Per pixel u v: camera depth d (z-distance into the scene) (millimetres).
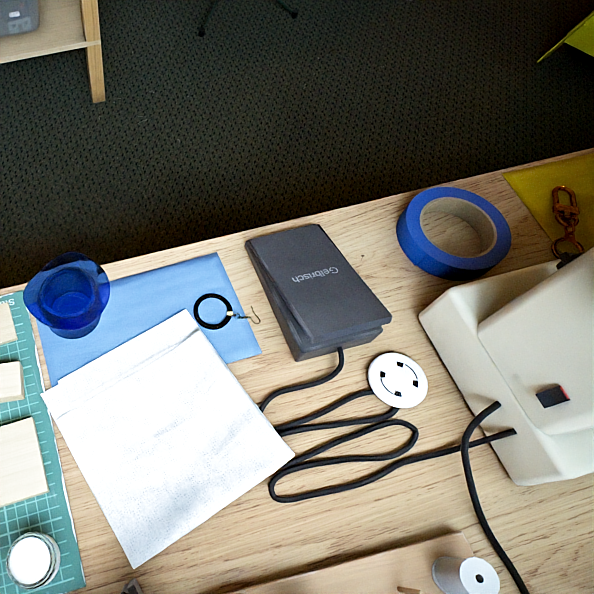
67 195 1551
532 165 633
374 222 599
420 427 489
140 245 1462
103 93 1703
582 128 1631
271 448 466
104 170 1593
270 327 540
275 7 1945
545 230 587
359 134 1639
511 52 1801
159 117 1693
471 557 427
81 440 486
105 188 1560
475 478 467
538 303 386
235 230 1479
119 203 1533
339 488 461
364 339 512
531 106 1680
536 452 421
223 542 447
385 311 485
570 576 430
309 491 465
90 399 504
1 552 444
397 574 423
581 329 357
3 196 1554
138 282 567
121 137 1655
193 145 1633
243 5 1955
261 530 451
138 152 1624
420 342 529
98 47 1545
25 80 1788
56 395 508
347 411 498
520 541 443
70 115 1706
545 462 414
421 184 1542
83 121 1692
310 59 1807
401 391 496
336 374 505
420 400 492
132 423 492
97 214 1516
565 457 403
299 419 491
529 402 416
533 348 399
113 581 435
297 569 436
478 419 448
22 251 1461
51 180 1579
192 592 430
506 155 1586
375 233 592
